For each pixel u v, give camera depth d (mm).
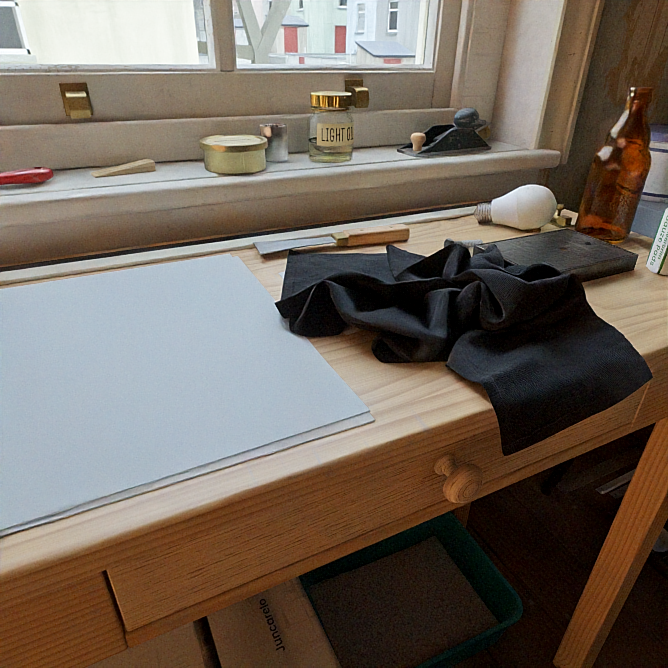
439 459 404
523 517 1233
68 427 327
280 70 756
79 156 668
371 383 379
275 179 657
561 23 772
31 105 639
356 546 410
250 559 358
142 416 338
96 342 418
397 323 400
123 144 685
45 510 269
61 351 405
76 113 636
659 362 438
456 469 385
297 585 752
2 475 290
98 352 405
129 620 331
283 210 706
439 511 443
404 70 843
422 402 360
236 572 357
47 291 499
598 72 863
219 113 742
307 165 721
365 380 382
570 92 831
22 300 481
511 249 578
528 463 475
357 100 791
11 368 383
